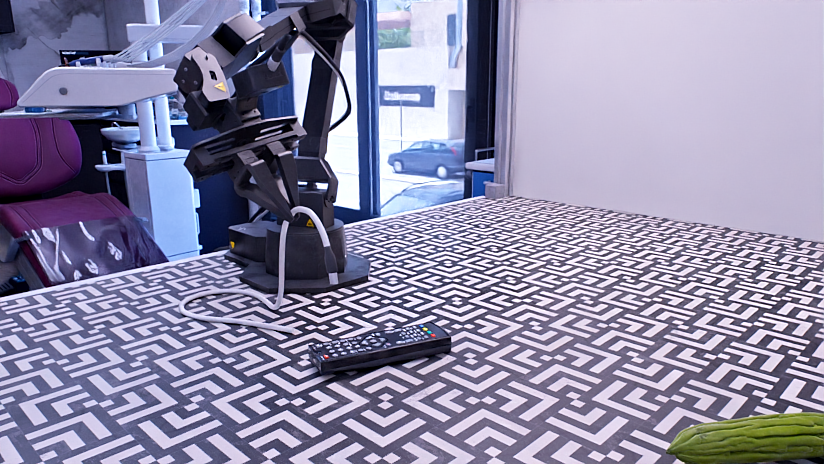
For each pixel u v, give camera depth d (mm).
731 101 1258
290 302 868
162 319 807
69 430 548
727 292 903
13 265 4063
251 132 703
